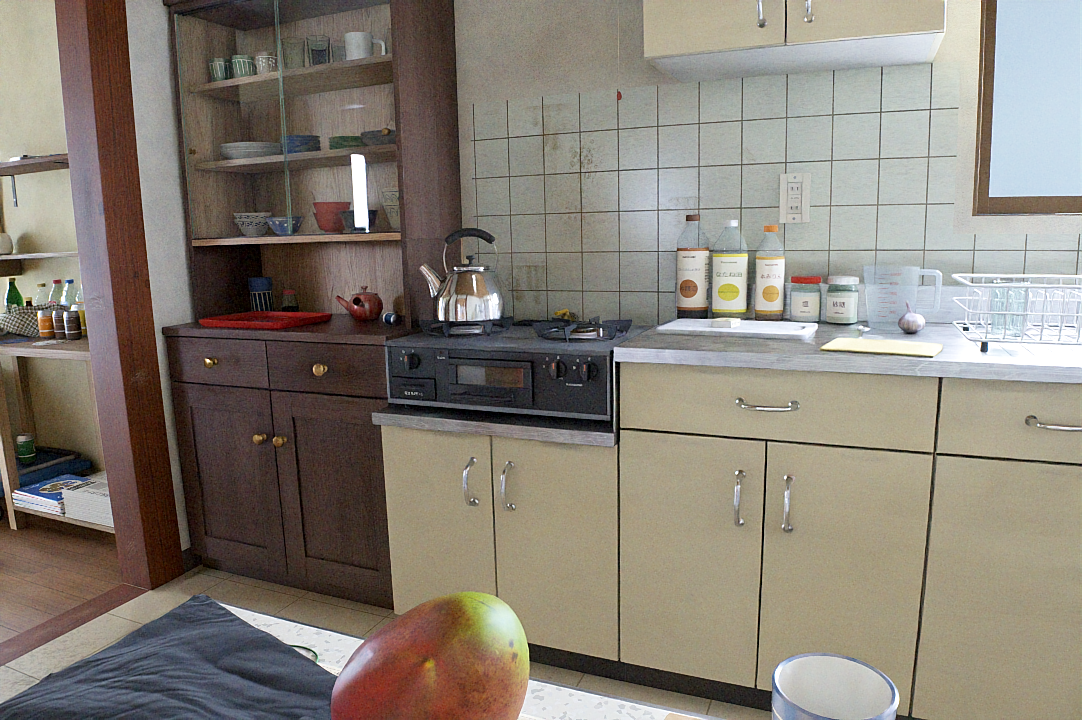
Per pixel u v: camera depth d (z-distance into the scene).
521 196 2.097
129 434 2.092
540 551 1.669
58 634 1.924
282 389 2.048
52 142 2.854
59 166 2.752
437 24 2.006
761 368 1.379
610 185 1.990
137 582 2.197
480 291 1.764
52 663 1.785
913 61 1.627
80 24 1.905
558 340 1.678
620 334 1.690
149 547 2.165
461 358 1.675
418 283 1.987
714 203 1.891
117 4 1.971
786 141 1.797
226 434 2.151
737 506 1.424
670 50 1.566
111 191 1.998
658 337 1.599
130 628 1.960
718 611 1.525
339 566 2.052
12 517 2.645
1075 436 1.215
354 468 1.980
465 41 2.089
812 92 1.754
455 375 1.681
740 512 1.471
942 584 1.341
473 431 1.649
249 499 2.159
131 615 2.030
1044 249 1.617
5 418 2.598
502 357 1.634
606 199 2.001
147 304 2.127
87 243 2.030
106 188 1.983
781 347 1.430
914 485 1.333
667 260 1.964
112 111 1.984
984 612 1.319
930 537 1.336
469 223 2.182
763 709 1.575
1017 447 1.254
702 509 1.502
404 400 1.757
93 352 2.096
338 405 1.955
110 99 1.976
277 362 2.014
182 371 2.169
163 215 2.170
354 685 0.404
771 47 1.503
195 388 2.160
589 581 1.632
